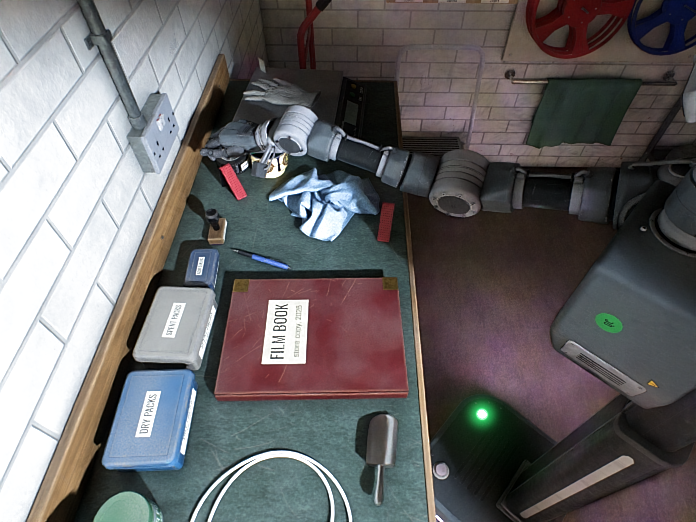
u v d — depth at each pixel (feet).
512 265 6.751
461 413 4.550
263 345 2.545
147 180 2.887
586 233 7.160
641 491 4.817
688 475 4.918
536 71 6.749
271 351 2.521
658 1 5.889
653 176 2.121
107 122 2.415
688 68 6.671
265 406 2.413
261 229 3.224
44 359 1.951
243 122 2.998
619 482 2.550
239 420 2.366
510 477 4.175
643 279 1.549
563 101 6.843
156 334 2.484
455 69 6.746
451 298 6.376
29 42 1.835
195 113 3.680
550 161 8.092
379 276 2.961
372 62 6.682
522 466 4.213
